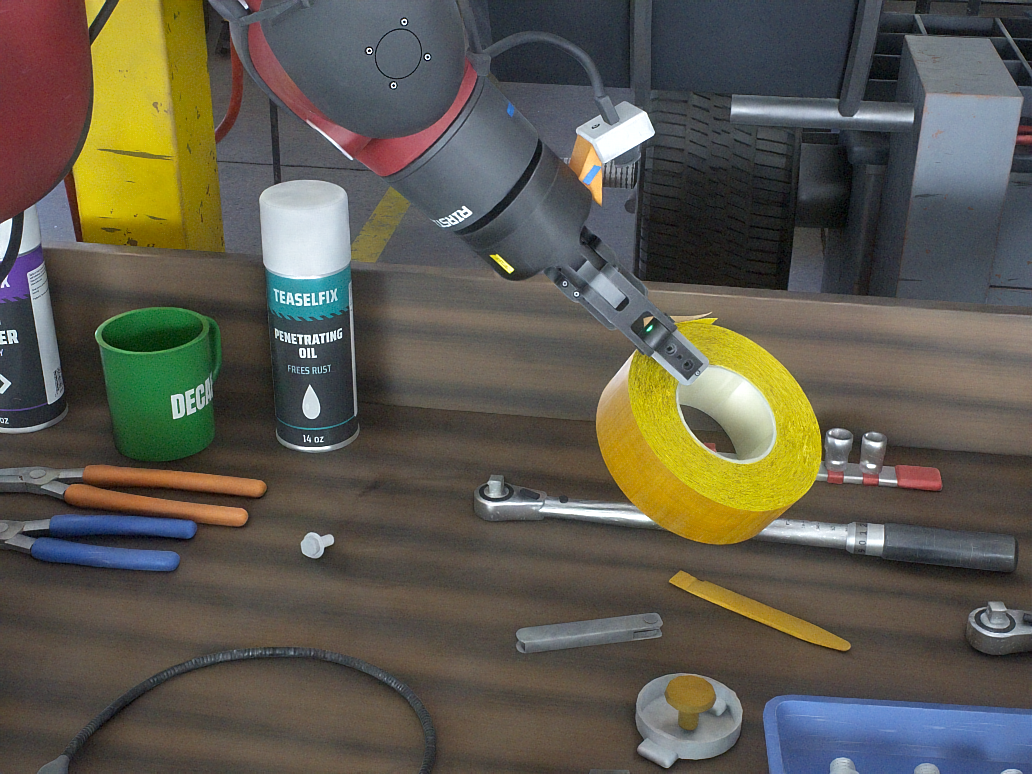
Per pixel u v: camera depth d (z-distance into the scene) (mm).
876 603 943
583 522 1026
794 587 958
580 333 1122
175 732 826
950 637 912
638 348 833
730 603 935
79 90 792
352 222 3960
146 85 1227
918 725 809
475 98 786
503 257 831
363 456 1105
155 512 1018
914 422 1115
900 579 968
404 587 953
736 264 1822
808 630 910
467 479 1076
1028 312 1065
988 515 1040
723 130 1784
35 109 750
